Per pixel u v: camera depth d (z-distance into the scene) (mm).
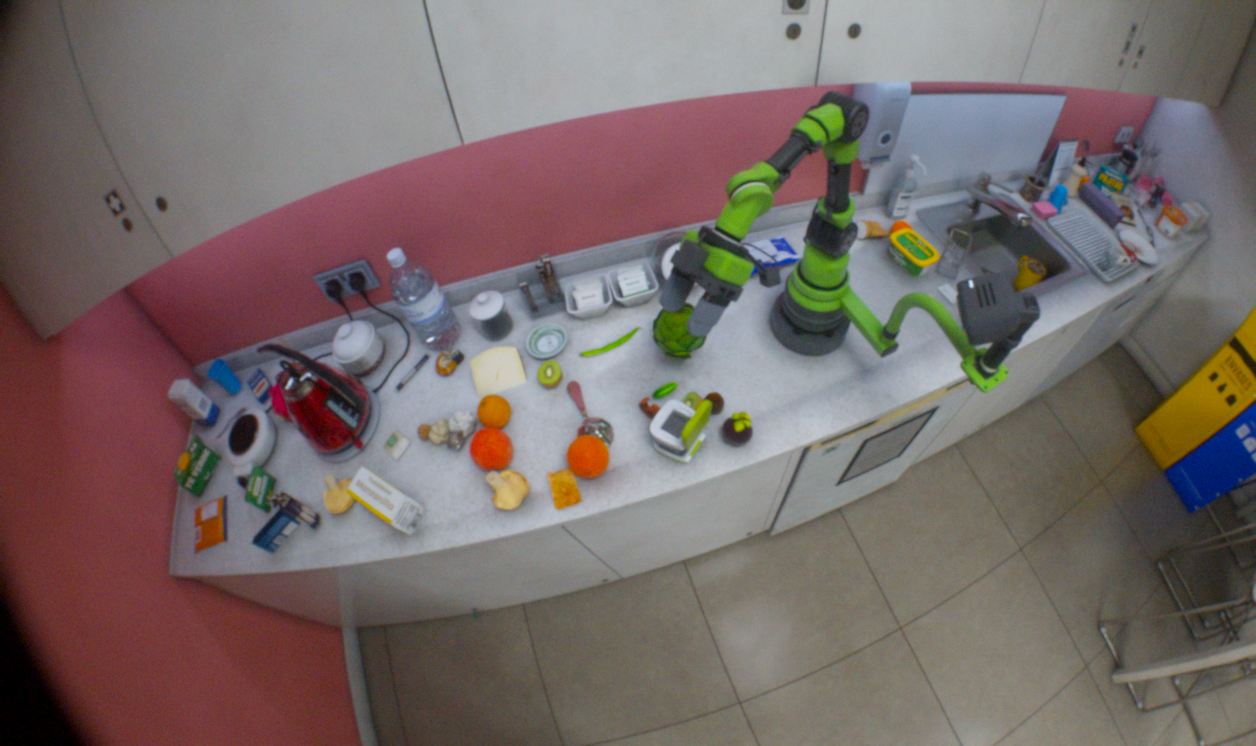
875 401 927
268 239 703
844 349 1016
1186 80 1014
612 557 1079
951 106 1188
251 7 261
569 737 996
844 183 733
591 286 1025
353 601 820
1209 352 1601
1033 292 1163
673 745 1014
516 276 1065
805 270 900
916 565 1442
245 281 725
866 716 1081
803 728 1063
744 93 969
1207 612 1075
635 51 519
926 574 1416
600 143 929
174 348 682
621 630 1272
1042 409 1885
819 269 875
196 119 291
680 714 1090
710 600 1363
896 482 1669
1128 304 1485
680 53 543
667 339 885
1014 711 1021
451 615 1136
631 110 902
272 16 284
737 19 534
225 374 749
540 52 474
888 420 993
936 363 995
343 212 767
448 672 1073
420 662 1072
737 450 847
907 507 1598
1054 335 1195
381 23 364
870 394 938
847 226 810
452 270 994
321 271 824
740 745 1024
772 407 912
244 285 729
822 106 610
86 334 341
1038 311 484
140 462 453
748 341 1022
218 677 392
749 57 580
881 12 588
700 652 1239
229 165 355
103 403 368
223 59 275
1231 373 1233
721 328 1044
